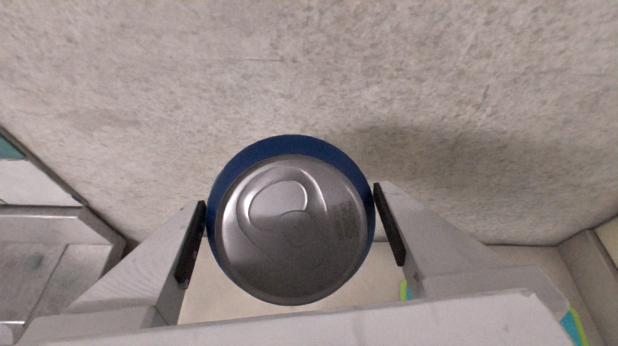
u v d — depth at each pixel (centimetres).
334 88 23.5
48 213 38.4
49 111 26.3
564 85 22.7
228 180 10.0
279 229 9.5
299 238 9.5
